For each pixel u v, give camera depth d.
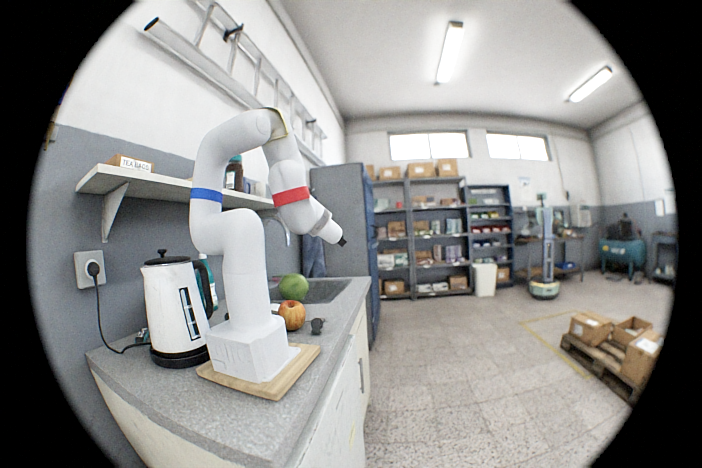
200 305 0.451
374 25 1.848
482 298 3.483
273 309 0.723
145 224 0.582
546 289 2.737
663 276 1.391
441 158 4.169
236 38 0.856
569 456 0.462
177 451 0.224
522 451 0.678
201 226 0.394
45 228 0.210
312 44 2.122
